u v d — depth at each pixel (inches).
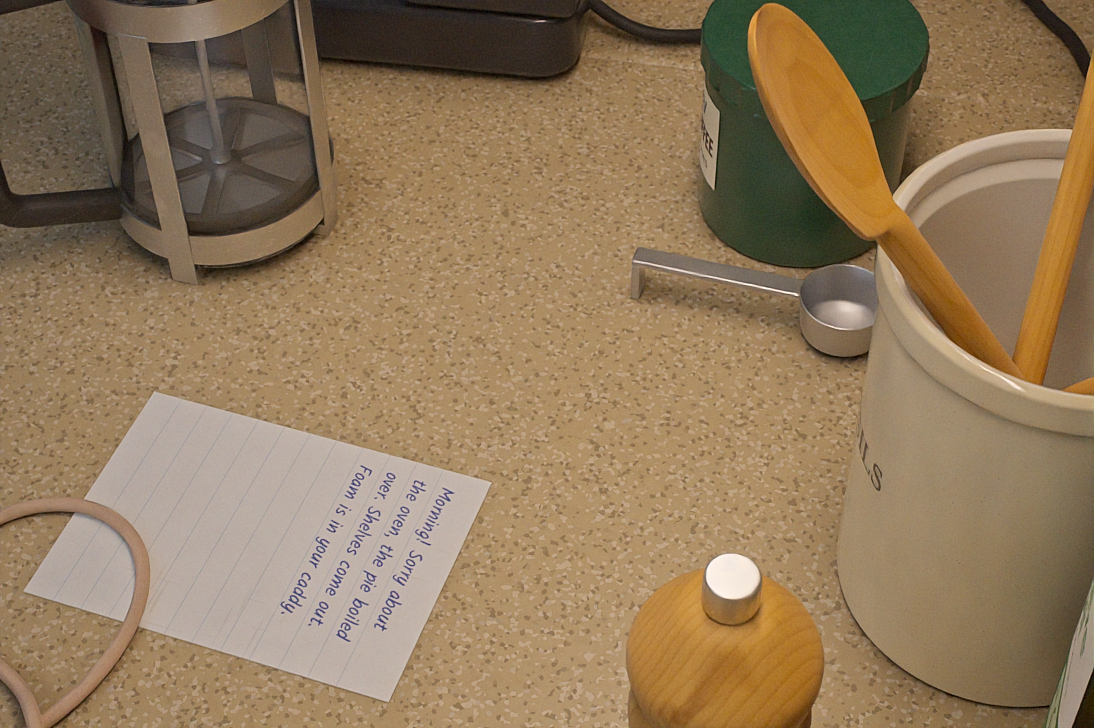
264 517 27.74
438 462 28.44
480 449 28.61
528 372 29.69
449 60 34.37
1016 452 21.58
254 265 31.46
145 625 26.45
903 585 24.54
